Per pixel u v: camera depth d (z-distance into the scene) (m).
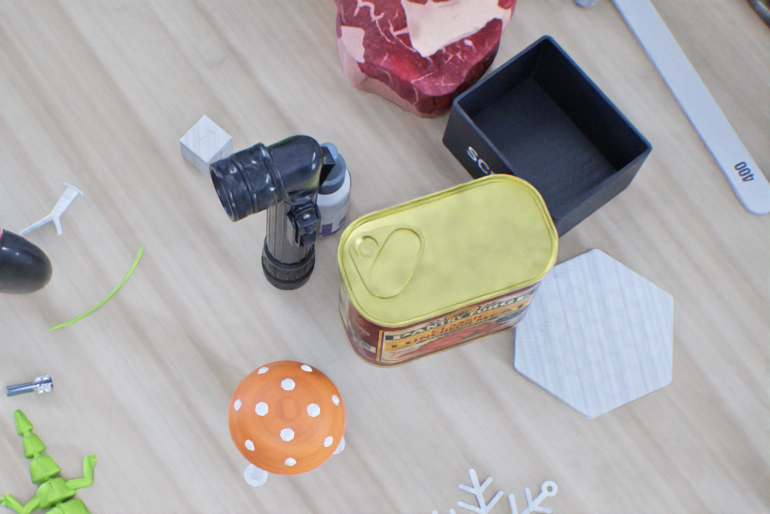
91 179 0.755
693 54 0.771
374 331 0.663
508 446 0.710
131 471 0.709
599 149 0.752
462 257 0.652
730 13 0.778
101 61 0.775
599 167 0.751
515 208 0.657
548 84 0.755
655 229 0.742
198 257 0.741
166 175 0.755
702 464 0.706
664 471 0.705
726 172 0.747
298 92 0.768
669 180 0.750
